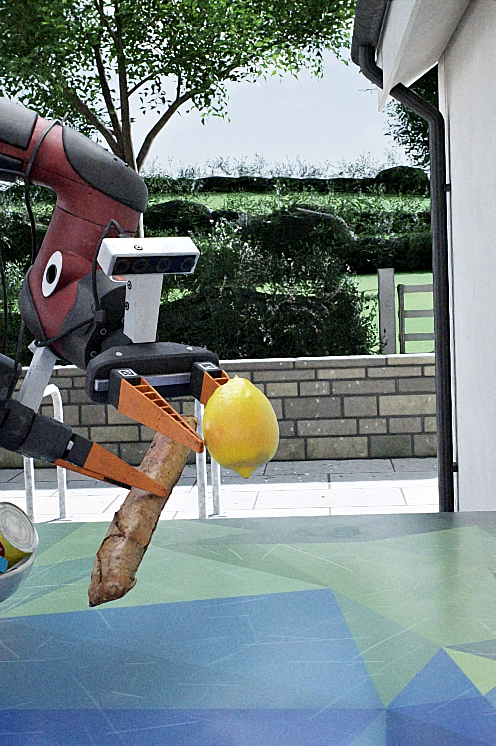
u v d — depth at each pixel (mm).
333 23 16348
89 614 1671
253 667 1418
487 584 1749
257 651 1478
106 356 1077
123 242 1080
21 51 14178
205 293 13172
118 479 1365
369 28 4736
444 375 5178
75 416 8992
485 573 1812
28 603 1741
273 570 1880
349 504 7171
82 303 1153
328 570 1867
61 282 1186
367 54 5088
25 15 13999
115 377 1058
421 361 8796
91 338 1133
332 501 7285
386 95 5091
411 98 5091
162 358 1098
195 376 1108
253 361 8903
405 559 1919
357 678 1366
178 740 1203
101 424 8993
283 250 45675
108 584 1283
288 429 8903
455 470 5191
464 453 4933
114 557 1305
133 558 1316
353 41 5178
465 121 4530
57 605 1724
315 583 1792
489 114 3886
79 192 1185
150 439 8974
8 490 8117
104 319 1120
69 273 1187
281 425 8904
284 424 8902
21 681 1400
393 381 8826
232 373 8890
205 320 13164
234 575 1858
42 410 9007
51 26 14186
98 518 7038
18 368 1341
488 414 4152
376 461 8751
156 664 1443
